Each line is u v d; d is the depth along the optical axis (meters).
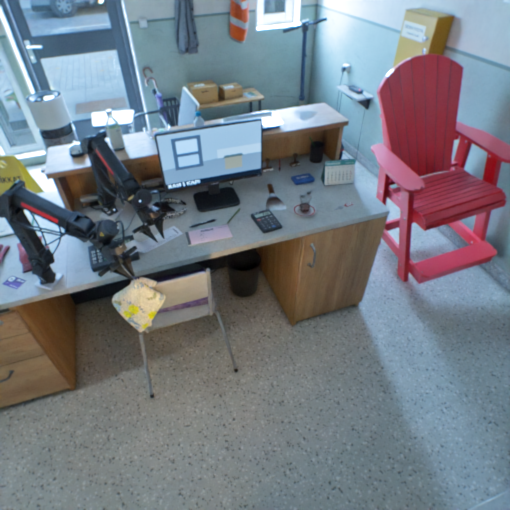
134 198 1.433
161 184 1.948
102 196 1.669
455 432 1.712
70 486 1.591
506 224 2.255
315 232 1.687
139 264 1.528
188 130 1.569
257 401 1.857
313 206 1.767
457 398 1.833
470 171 2.412
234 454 1.674
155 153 1.714
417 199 2.166
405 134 2.200
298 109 2.055
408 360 2.000
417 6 2.485
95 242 1.244
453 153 2.508
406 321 2.191
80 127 3.857
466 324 2.161
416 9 2.402
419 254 2.616
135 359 2.055
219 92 3.781
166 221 1.739
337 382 1.919
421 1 2.444
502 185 2.217
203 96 3.593
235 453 1.677
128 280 2.373
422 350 2.043
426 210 2.049
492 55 2.075
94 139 1.434
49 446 1.718
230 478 1.601
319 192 1.883
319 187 1.917
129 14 3.189
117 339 2.157
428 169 2.323
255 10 3.484
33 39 3.236
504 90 2.060
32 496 1.565
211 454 1.676
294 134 1.880
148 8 3.204
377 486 1.560
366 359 2.013
